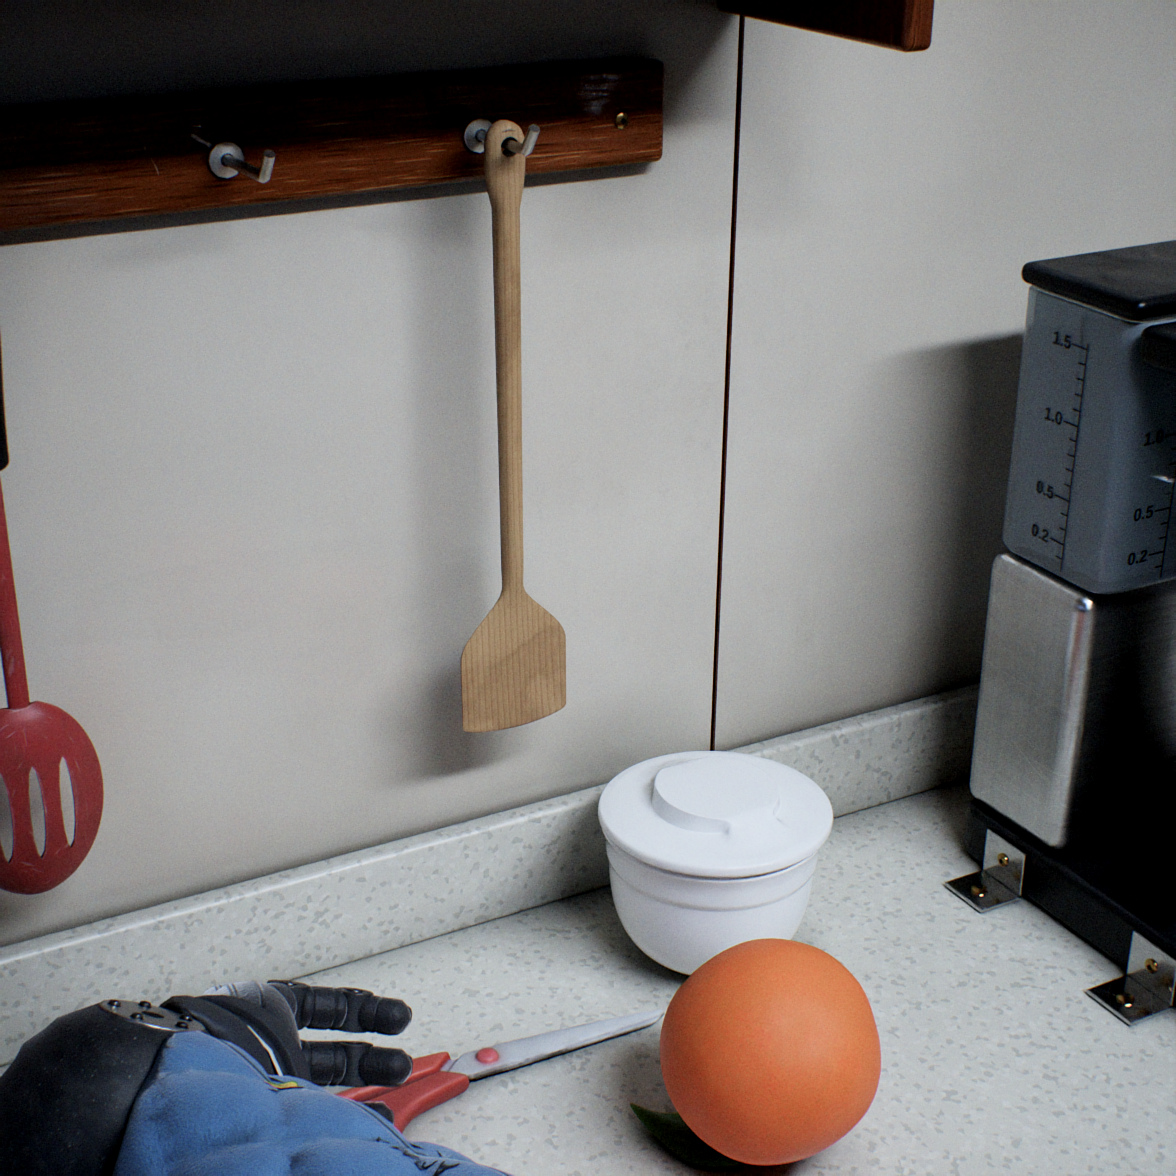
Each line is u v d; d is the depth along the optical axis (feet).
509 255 2.854
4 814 2.960
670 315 3.219
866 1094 2.712
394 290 2.955
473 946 3.377
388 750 3.264
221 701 3.072
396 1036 3.144
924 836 3.724
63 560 2.855
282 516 3.004
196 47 2.673
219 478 2.928
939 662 3.834
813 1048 2.663
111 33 2.610
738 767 3.290
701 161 3.138
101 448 2.819
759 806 3.171
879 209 3.349
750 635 3.565
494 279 2.878
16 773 2.741
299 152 2.752
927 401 3.566
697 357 3.277
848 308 3.396
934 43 3.277
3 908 3.018
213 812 3.141
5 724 2.725
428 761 3.313
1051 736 3.373
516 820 3.392
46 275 2.687
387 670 3.204
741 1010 2.691
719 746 3.629
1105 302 3.051
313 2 2.729
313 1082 2.499
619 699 3.469
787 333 3.351
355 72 2.797
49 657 2.901
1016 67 3.381
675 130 3.093
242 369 2.882
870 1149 2.902
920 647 3.792
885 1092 3.023
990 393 3.635
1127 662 3.336
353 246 2.896
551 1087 3.029
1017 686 3.428
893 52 3.243
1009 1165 2.871
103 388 2.788
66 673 2.924
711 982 2.753
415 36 2.822
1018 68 3.384
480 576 3.225
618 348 3.193
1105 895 3.339
